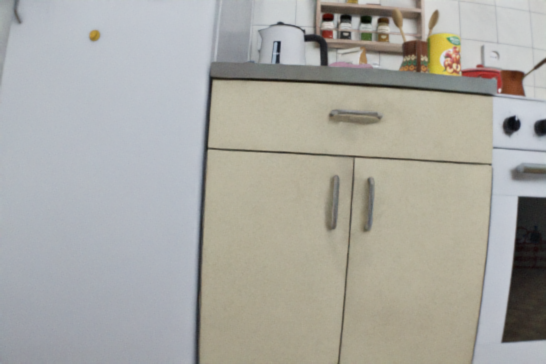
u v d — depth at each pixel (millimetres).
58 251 906
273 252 862
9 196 920
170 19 900
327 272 853
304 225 859
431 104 846
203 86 891
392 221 846
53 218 909
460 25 1427
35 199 914
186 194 887
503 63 1378
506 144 866
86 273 900
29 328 909
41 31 925
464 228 834
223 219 871
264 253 863
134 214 894
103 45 911
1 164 924
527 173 855
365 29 1397
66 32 919
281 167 865
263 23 1478
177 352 880
